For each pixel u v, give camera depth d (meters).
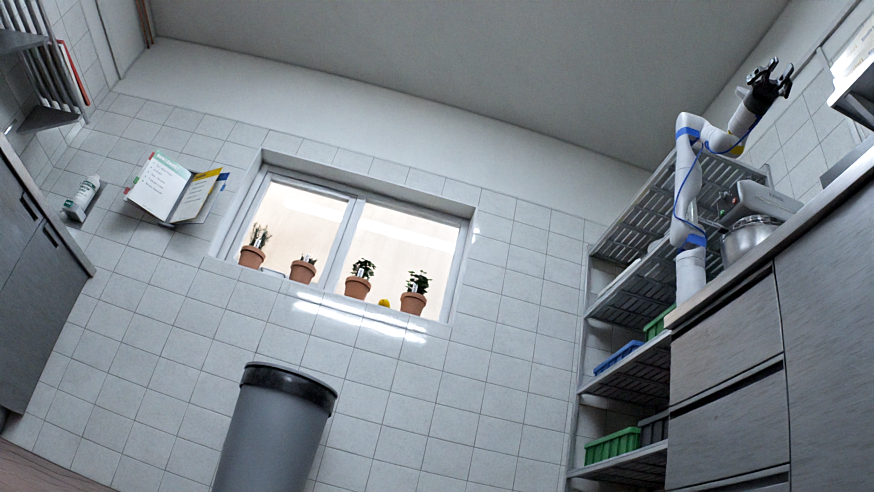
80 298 2.121
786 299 1.014
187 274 2.303
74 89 1.997
